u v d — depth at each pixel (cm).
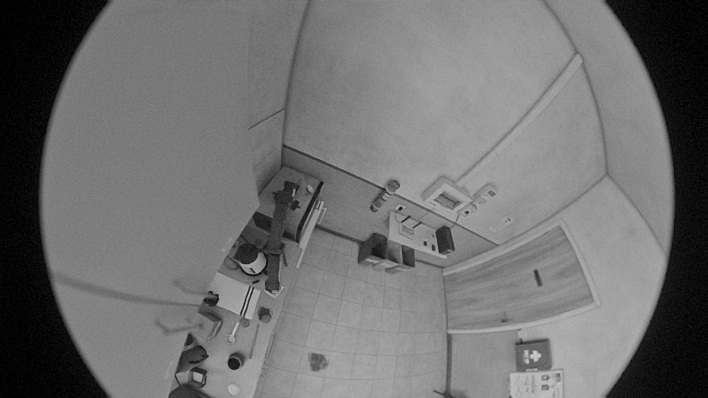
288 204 60.7
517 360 71.0
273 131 91.5
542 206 108.1
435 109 78.9
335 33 57.1
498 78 55.2
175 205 16.5
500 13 30.4
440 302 210.5
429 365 139.8
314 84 79.4
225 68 15.4
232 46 13.9
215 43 11.1
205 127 17.8
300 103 89.3
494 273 162.4
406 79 70.3
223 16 9.1
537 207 111.0
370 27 53.3
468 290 187.9
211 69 13.2
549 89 44.5
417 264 241.0
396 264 178.6
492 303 144.1
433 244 147.5
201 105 15.1
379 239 198.0
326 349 123.6
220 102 18.3
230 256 76.4
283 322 125.4
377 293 185.6
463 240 176.1
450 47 52.6
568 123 50.8
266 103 69.9
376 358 132.2
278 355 102.8
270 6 31.0
